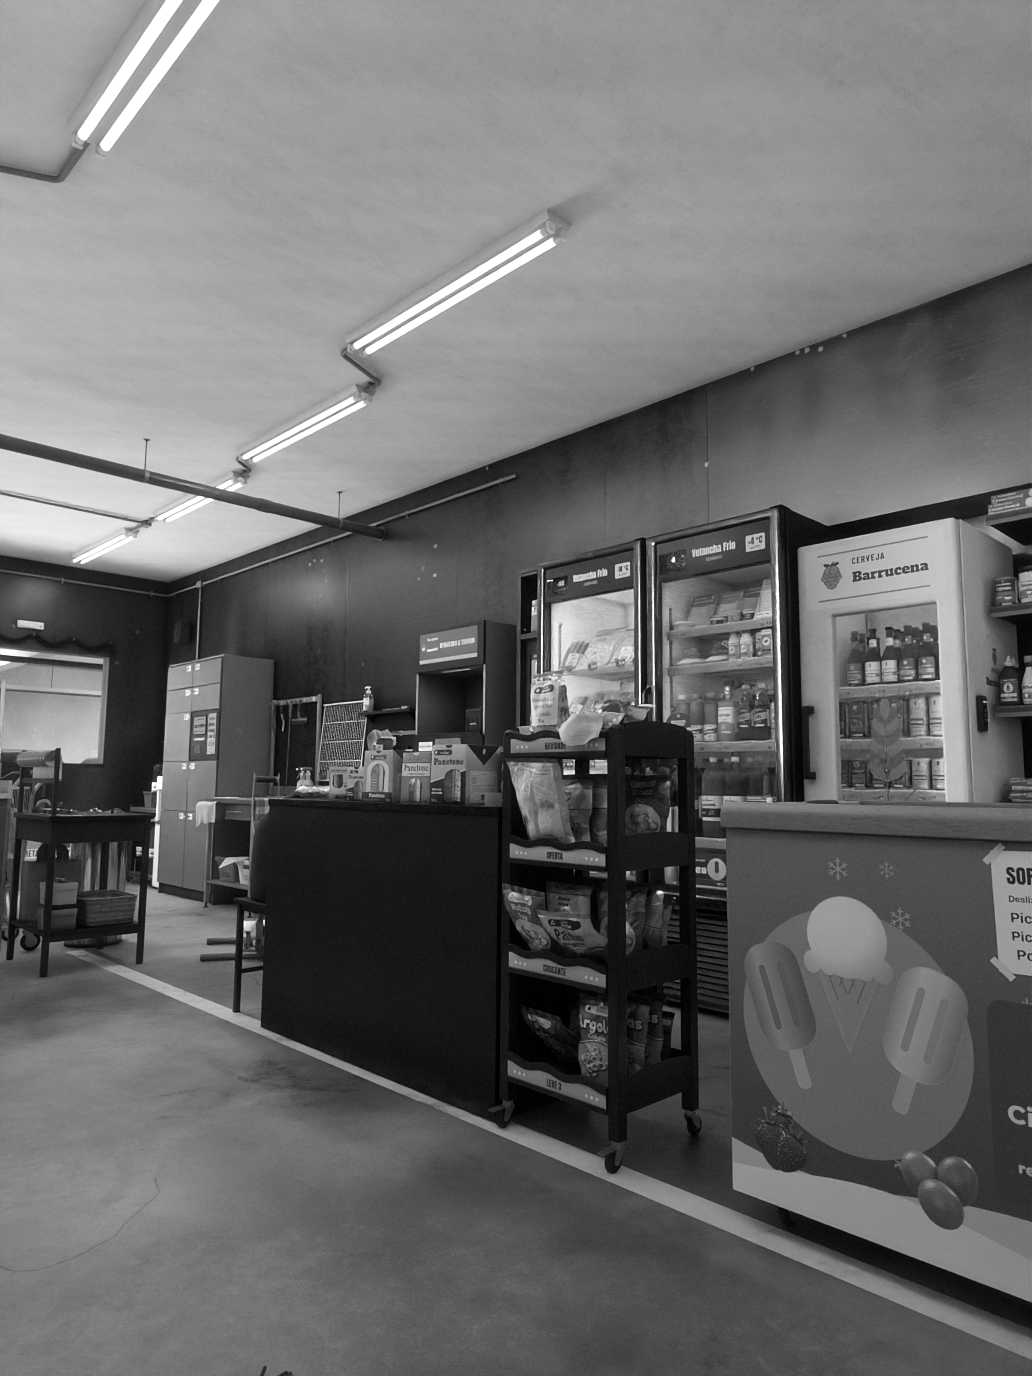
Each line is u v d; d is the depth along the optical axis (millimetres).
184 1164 2156
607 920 2208
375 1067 2827
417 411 4700
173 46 2304
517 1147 2273
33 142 2738
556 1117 2479
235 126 2664
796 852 1849
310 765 6646
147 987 3993
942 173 2843
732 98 2539
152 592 8699
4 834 4173
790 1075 1817
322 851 3153
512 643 4905
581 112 2597
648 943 2365
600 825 2527
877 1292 1634
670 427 4481
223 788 6779
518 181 2897
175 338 3945
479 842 2568
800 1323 1539
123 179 2904
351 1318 1543
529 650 4708
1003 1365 1432
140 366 4215
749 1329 1521
